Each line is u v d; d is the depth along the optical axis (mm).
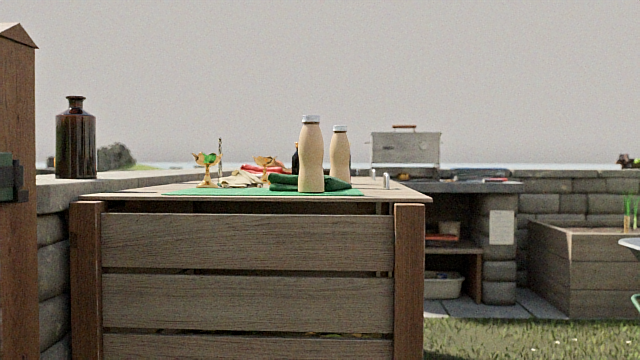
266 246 1145
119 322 1168
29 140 1018
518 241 3947
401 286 1113
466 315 3229
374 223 1131
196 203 1938
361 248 1135
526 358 2516
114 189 1404
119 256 1163
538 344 2710
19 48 982
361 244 1134
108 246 1164
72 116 1366
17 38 967
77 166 1373
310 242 1140
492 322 3092
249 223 1146
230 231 1148
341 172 1554
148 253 1160
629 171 3883
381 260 1133
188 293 1158
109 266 1166
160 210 1597
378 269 1134
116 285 1166
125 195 1193
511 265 3432
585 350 2570
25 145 1005
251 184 1612
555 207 3927
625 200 3897
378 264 1134
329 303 1142
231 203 1951
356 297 1138
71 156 1368
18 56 980
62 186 1142
